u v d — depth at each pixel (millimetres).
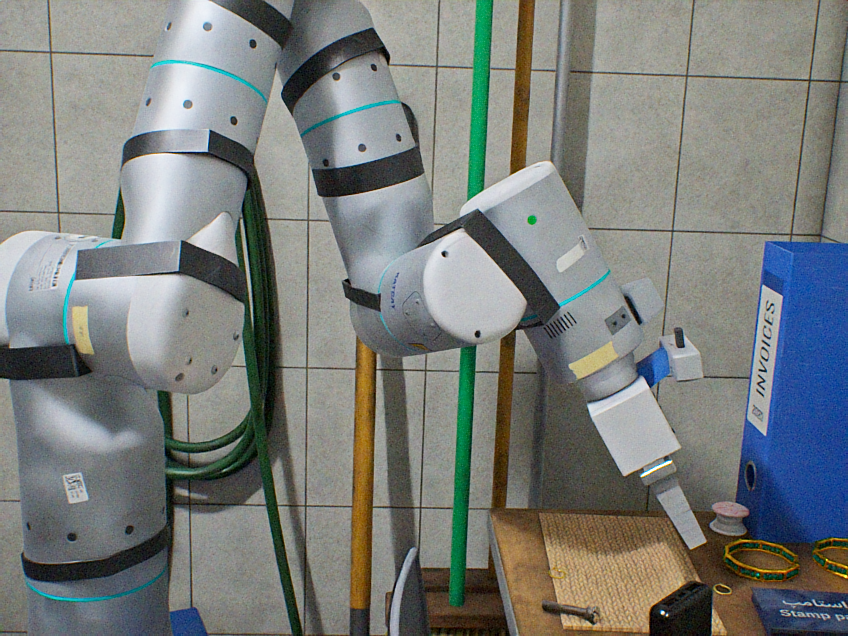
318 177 994
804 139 1685
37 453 865
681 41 1641
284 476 1787
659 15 1630
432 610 1582
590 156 1678
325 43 961
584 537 1109
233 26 867
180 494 1787
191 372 827
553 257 920
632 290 962
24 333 848
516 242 921
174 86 853
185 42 861
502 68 1639
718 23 1636
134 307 801
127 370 824
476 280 887
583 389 976
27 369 853
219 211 856
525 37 1492
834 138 1682
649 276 1729
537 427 1711
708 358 1768
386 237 986
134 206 841
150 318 795
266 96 901
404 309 924
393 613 871
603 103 1659
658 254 1721
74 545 878
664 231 1712
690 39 1640
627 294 960
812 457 1103
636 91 1656
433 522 1819
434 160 1669
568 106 1658
